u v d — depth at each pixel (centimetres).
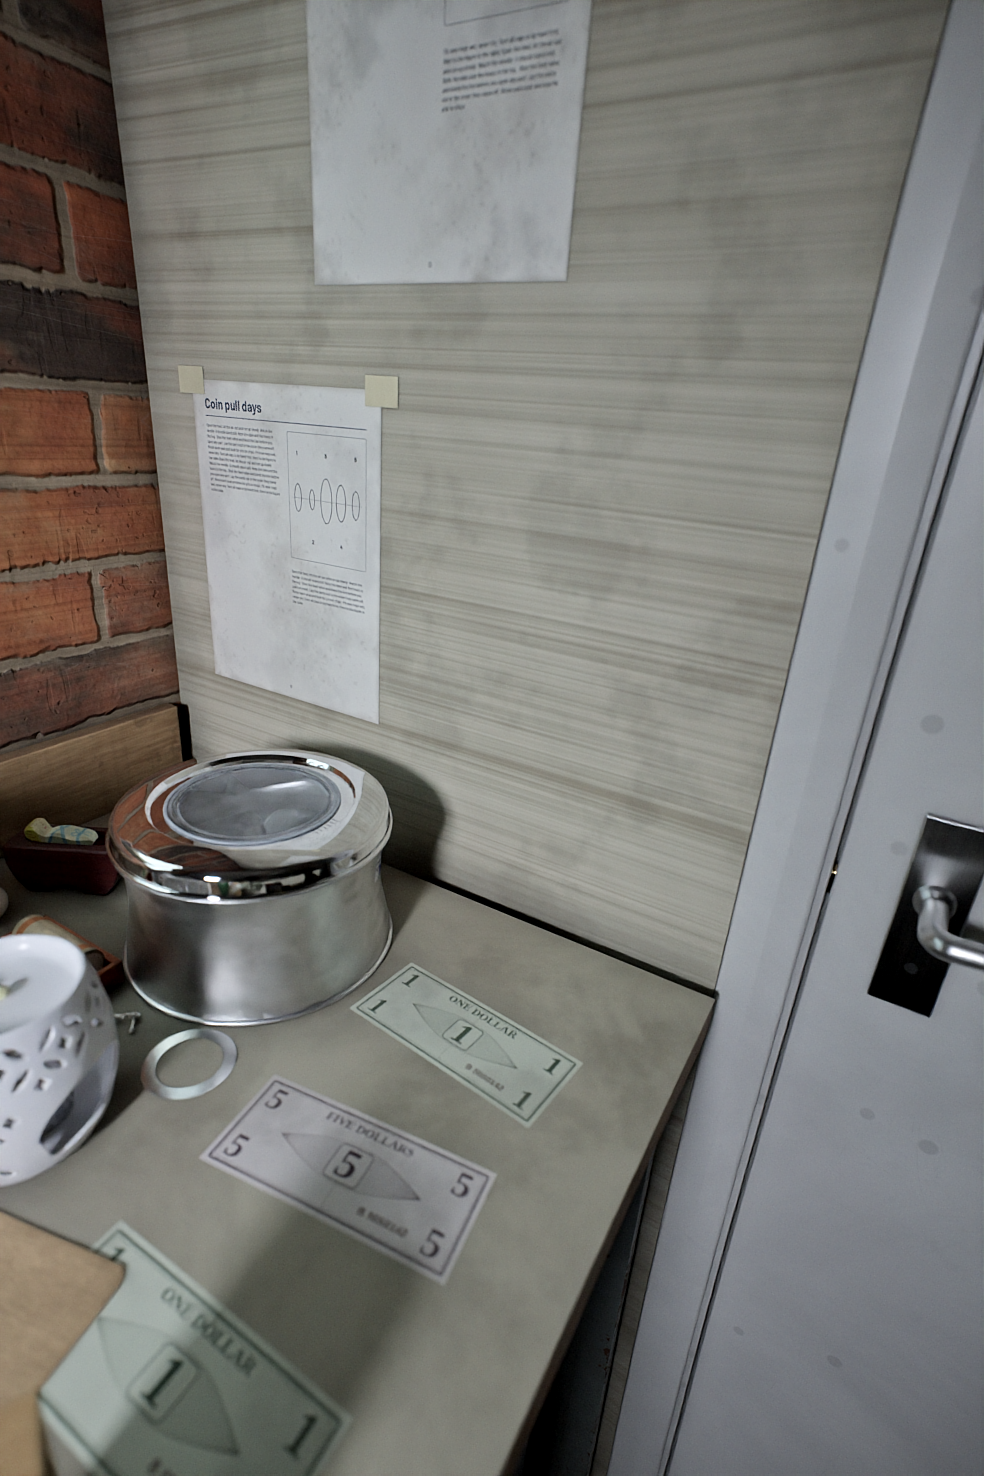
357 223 55.0
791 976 56.7
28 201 59.2
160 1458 30.9
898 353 41.3
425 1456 31.5
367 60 51.0
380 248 54.6
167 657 80.4
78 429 66.4
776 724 51.0
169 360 68.5
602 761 58.6
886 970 53.4
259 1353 34.3
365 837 53.0
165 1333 34.8
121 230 65.5
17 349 60.9
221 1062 48.9
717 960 58.9
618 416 49.8
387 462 60.1
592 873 62.3
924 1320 61.4
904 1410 65.2
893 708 48.3
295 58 53.6
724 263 44.1
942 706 46.9
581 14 44.0
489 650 60.7
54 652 69.6
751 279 43.7
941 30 36.8
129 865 49.2
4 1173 39.5
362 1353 34.6
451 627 61.8
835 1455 70.8
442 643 62.8
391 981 57.0
